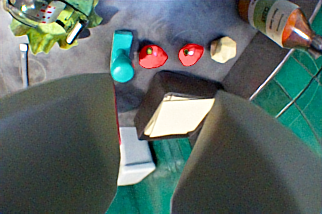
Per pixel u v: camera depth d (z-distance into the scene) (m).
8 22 0.077
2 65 0.111
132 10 0.146
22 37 0.106
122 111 0.299
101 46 0.172
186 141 0.459
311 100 0.135
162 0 0.144
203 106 0.279
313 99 0.131
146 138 0.313
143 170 0.578
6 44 0.096
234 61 0.271
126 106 0.289
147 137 0.317
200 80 0.282
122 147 0.616
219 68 0.277
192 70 0.261
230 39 0.199
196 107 0.273
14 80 0.142
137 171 0.566
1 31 0.077
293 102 0.171
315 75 0.126
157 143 0.656
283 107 0.189
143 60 0.189
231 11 0.173
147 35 0.181
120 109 0.291
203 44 0.218
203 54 0.236
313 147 0.122
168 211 0.519
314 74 0.126
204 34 0.202
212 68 0.271
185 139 0.464
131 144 0.643
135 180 0.763
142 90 0.266
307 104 0.143
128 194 0.974
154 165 0.611
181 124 0.313
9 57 0.112
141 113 0.284
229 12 0.174
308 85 0.141
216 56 0.214
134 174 0.602
